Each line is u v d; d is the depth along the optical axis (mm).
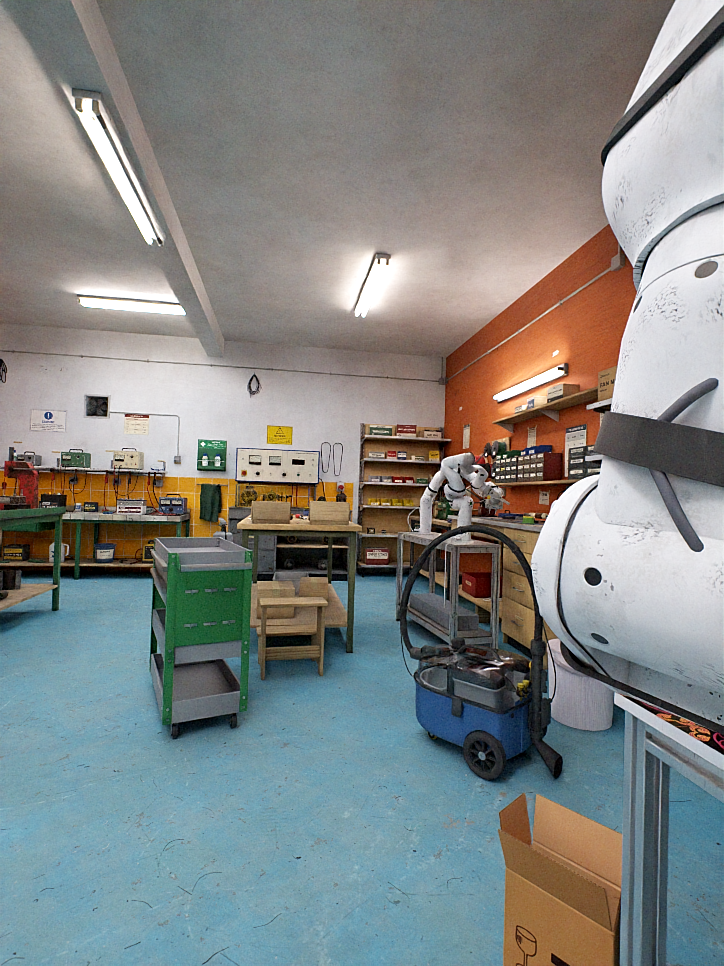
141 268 4433
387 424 6800
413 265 4215
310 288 4751
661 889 678
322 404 6660
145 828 1529
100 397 6197
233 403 6473
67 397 6151
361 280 4540
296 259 4172
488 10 1998
